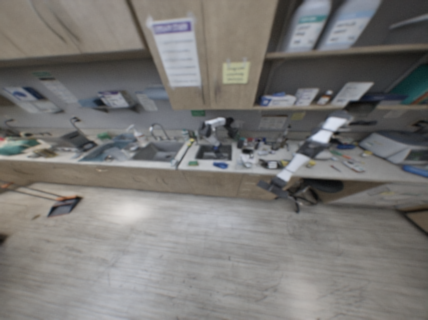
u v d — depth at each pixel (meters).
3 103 1.148
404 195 0.953
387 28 0.572
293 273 0.939
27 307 0.844
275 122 1.079
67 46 0.544
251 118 1.071
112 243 1.154
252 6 0.398
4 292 0.909
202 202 1.490
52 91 1.048
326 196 1.313
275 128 1.135
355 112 0.678
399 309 0.782
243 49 0.491
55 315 0.811
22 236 1.235
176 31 0.466
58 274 0.983
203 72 0.575
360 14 0.448
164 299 0.852
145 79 0.884
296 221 1.262
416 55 0.638
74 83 0.966
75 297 0.875
